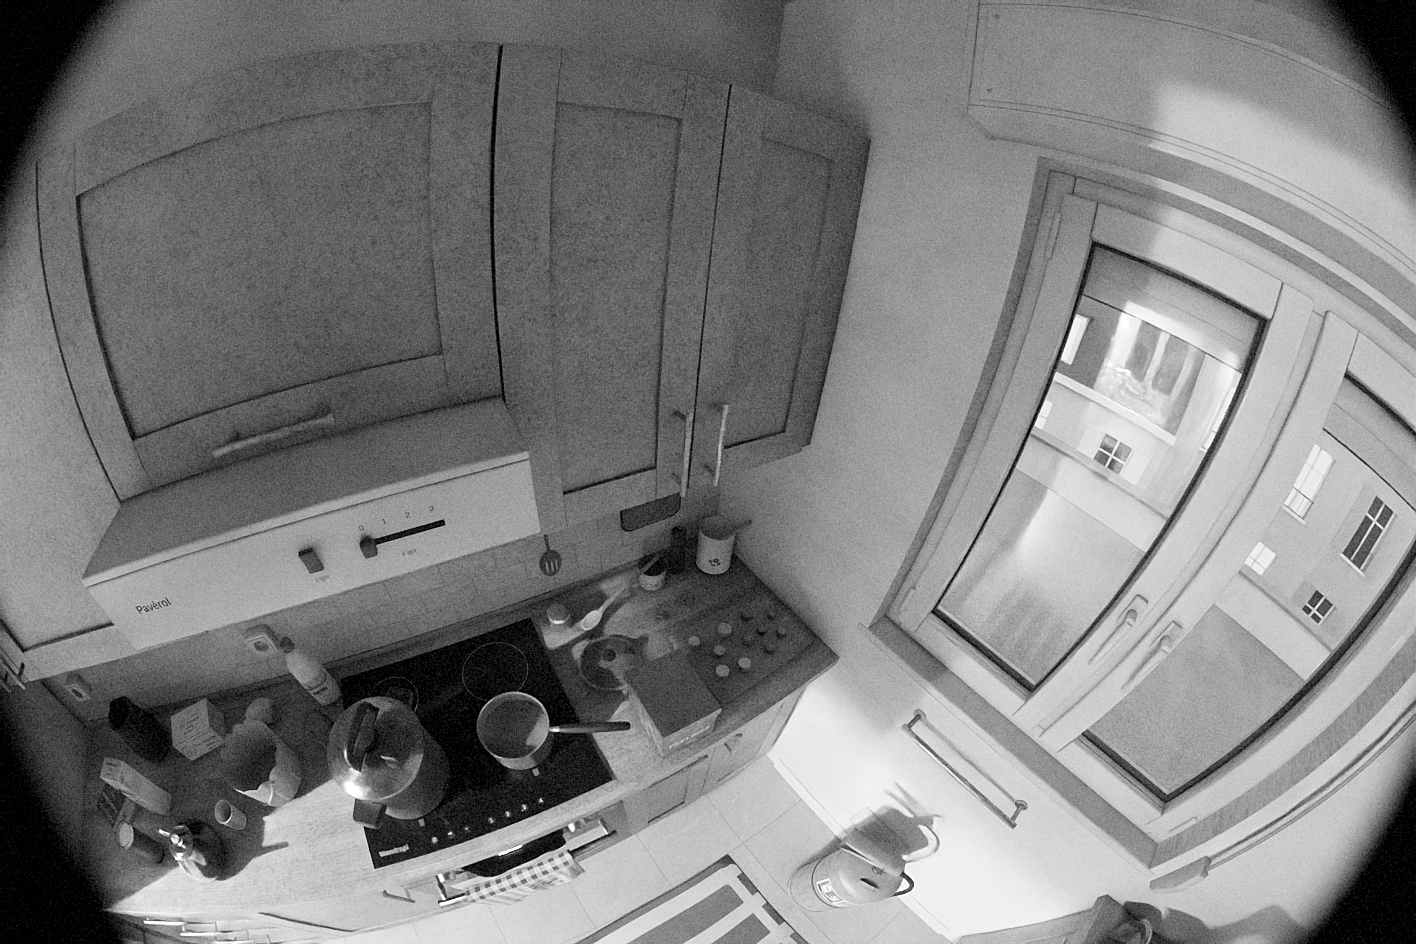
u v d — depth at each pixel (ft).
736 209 1.971
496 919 2.869
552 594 3.926
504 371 1.710
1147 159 0.985
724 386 2.525
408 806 1.818
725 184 1.863
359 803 1.594
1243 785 0.901
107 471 0.611
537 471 2.047
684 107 1.541
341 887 1.282
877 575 3.176
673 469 2.608
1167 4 0.586
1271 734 0.851
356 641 2.774
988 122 1.463
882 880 2.556
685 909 3.429
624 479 2.416
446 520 1.352
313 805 1.671
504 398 1.793
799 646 3.725
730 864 3.987
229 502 0.914
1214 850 0.846
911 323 2.483
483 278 1.467
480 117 1.134
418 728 2.074
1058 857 1.902
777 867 3.981
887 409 2.795
